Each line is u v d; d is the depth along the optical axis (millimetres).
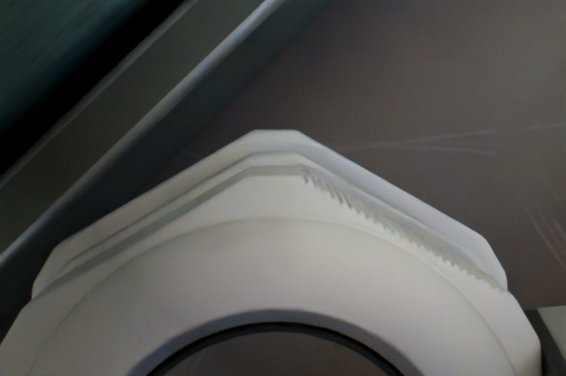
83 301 133
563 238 276
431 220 180
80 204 232
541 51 282
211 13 230
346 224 138
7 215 224
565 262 275
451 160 278
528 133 279
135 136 227
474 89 280
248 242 133
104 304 131
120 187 251
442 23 282
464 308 136
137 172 253
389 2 282
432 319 132
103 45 248
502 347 138
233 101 278
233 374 270
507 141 279
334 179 170
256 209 138
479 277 142
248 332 132
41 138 227
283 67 280
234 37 230
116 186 247
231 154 177
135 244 137
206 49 230
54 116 261
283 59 280
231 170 169
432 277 136
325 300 130
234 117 278
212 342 131
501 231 276
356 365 271
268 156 170
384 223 143
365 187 179
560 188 278
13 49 208
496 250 275
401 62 280
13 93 227
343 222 139
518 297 274
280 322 133
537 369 142
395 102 279
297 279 130
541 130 279
